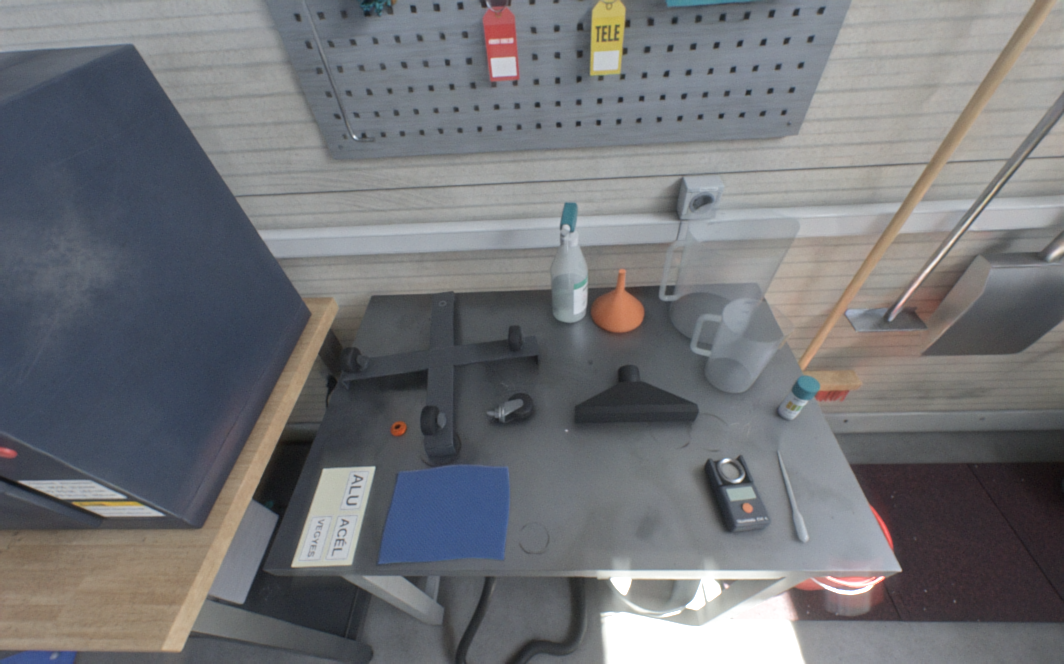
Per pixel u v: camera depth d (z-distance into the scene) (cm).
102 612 62.1
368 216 97.4
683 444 74.1
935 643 123.8
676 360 86.4
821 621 128.8
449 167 88.2
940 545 138.8
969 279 100.1
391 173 89.4
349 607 124.8
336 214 97.1
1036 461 157.0
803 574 61.9
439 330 91.0
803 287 112.2
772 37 68.7
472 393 84.0
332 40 71.4
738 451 72.7
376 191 92.6
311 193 93.4
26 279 47.2
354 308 120.5
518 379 85.6
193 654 132.7
